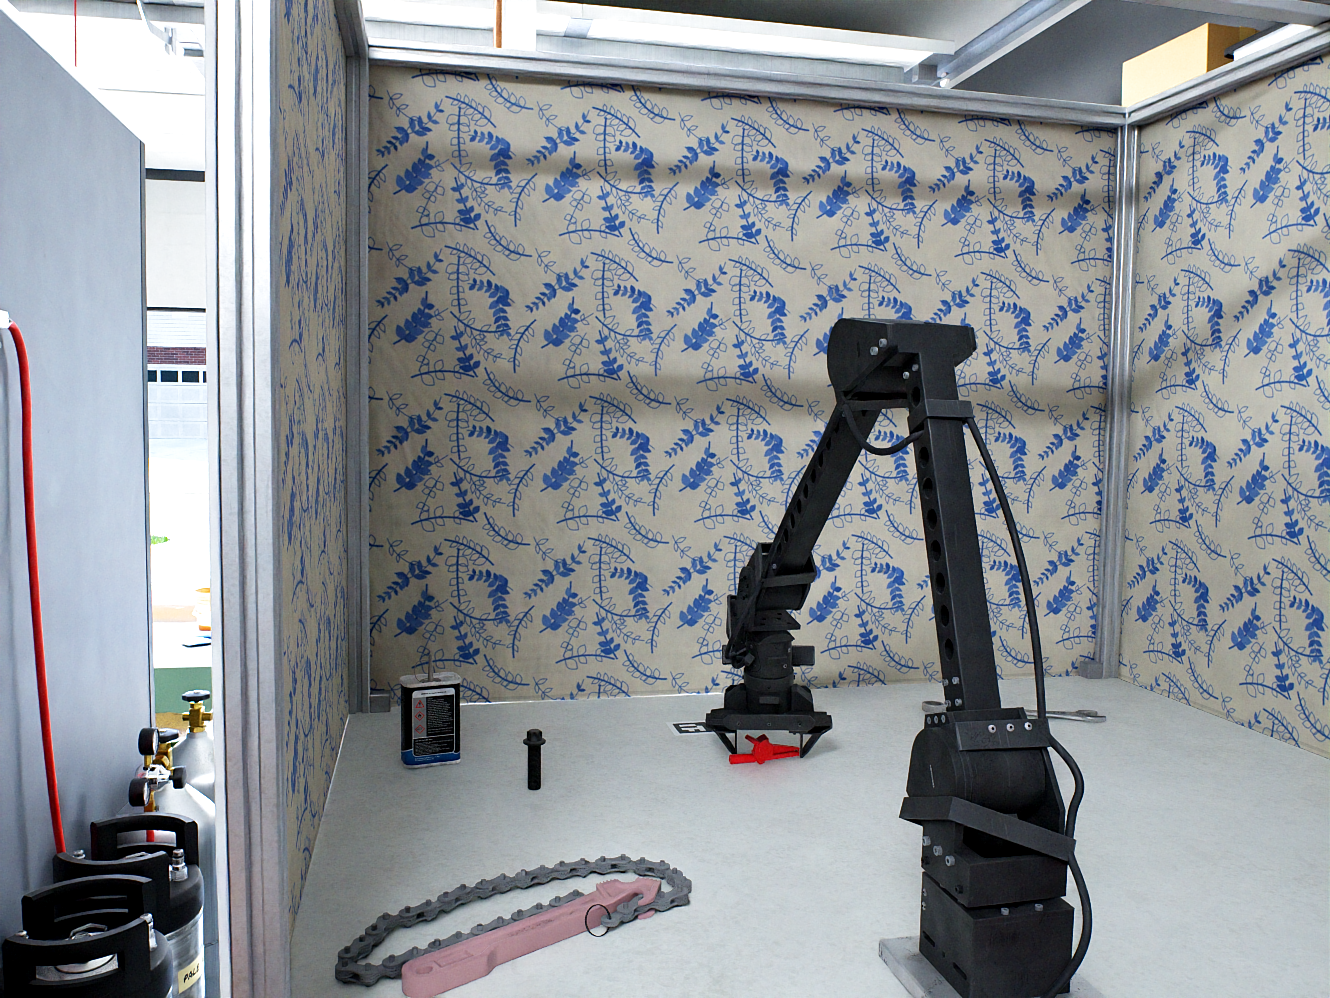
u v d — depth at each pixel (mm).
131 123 2253
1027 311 1754
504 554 1593
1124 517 1789
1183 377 1651
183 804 2037
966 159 1710
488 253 1555
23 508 1676
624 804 1192
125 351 2239
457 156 1536
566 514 1609
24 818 1668
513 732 1457
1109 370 1787
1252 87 1502
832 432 1074
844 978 823
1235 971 833
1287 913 934
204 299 4626
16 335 1596
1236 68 1498
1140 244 1750
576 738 1435
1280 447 1458
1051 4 2937
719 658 1679
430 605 1574
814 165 1655
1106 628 1798
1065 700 1661
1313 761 1363
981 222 1724
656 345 1621
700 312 1632
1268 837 1109
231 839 601
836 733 1474
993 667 832
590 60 1538
